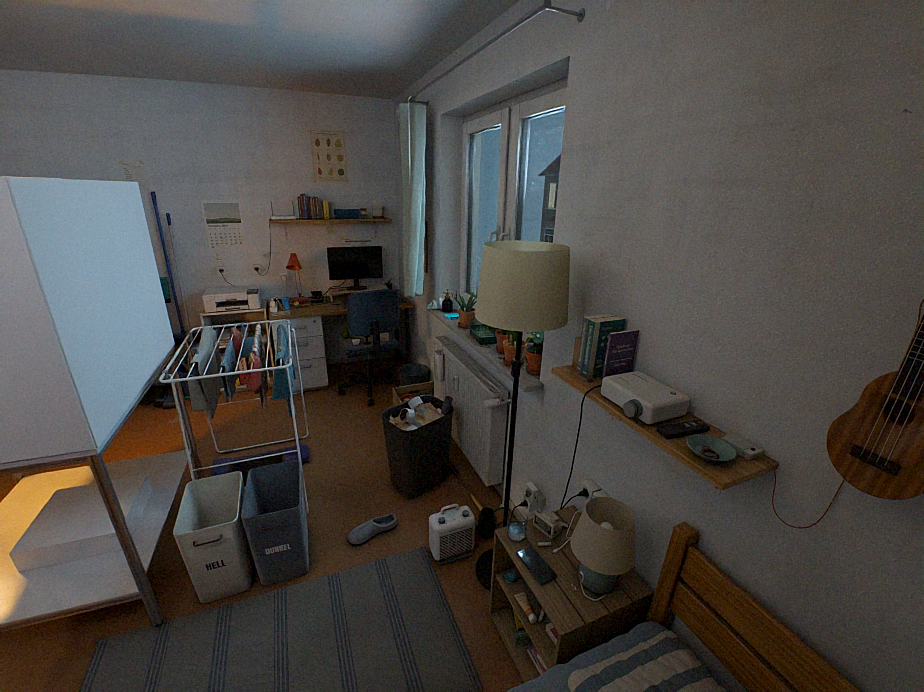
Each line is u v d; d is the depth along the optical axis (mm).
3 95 2661
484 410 2230
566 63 1538
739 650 1035
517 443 2193
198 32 2065
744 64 910
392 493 2460
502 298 1341
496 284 1344
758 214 928
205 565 1688
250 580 1831
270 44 2252
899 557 751
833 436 759
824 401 848
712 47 972
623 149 1277
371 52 2379
